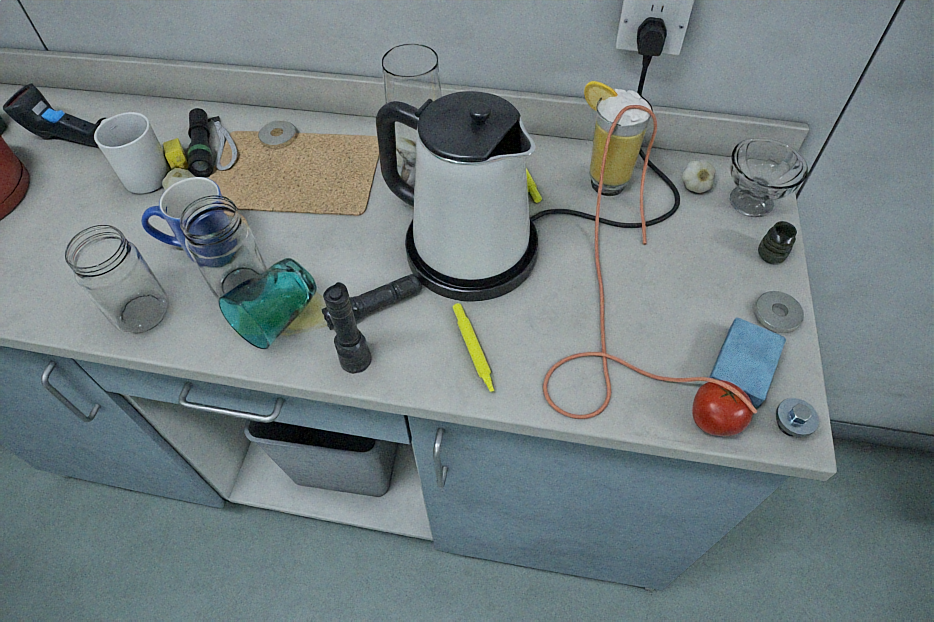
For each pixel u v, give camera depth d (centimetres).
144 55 105.6
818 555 148.6
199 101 109.6
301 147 101.6
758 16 82.0
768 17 81.9
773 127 93.3
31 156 102.6
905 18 78.3
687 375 77.4
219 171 98.9
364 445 154.0
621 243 89.5
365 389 77.1
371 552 151.3
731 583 145.6
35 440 131.3
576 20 87.4
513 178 72.4
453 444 90.4
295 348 80.5
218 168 98.9
